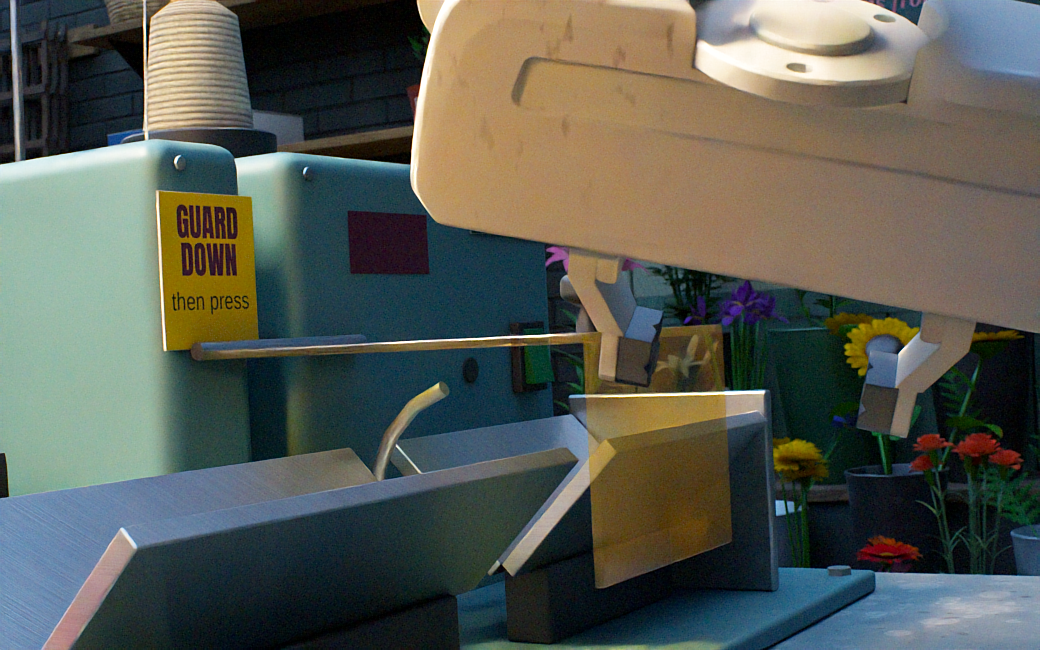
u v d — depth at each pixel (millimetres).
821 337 2802
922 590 847
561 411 3405
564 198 408
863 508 2518
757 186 391
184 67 896
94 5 4137
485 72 395
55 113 4110
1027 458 2871
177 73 896
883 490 2487
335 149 3459
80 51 4142
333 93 3710
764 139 387
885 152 379
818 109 378
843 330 2721
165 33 901
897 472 2638
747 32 381
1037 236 377
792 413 2866
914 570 2492
